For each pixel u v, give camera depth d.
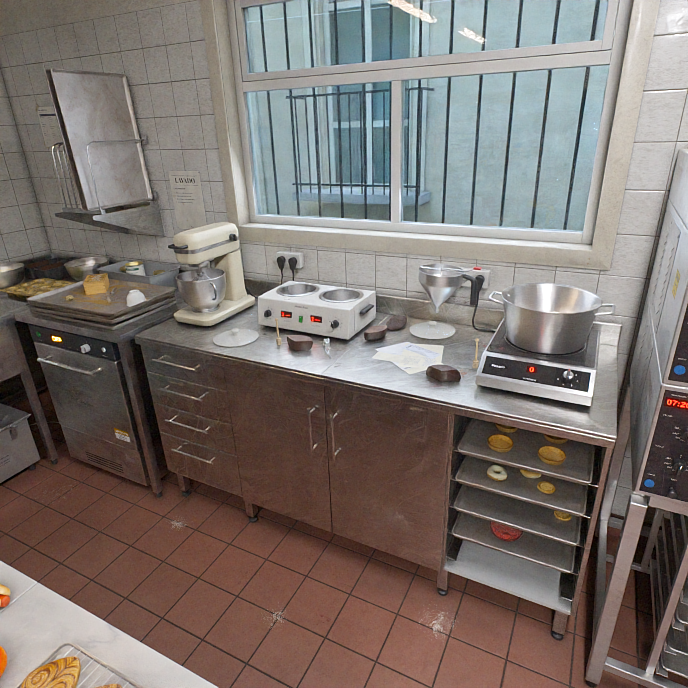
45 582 2.044
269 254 2.459
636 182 1.655
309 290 2.247
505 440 1.659
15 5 2.608
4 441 2.545
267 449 2.024
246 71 2.243
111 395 2.334
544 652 1.707
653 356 1.337
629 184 1.666
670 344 1.114
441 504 1.715
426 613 1.857
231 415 2.047
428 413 1.598
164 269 2.783
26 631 0.863
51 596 0.927
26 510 2.442
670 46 1.488
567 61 1.686
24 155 3.020
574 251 1.814
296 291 2.262
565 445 1.636
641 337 1.633
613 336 1.842
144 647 0.829
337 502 1.952
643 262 1.733
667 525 1.730
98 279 2.494
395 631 1.796
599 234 1.756
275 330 2.109
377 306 2.256
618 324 1.824
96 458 2.635
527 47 1.727
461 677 1.639
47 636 0.853
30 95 2.806
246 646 1.762
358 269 2.261
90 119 2.305
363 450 1.787
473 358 1.796
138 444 2.415
